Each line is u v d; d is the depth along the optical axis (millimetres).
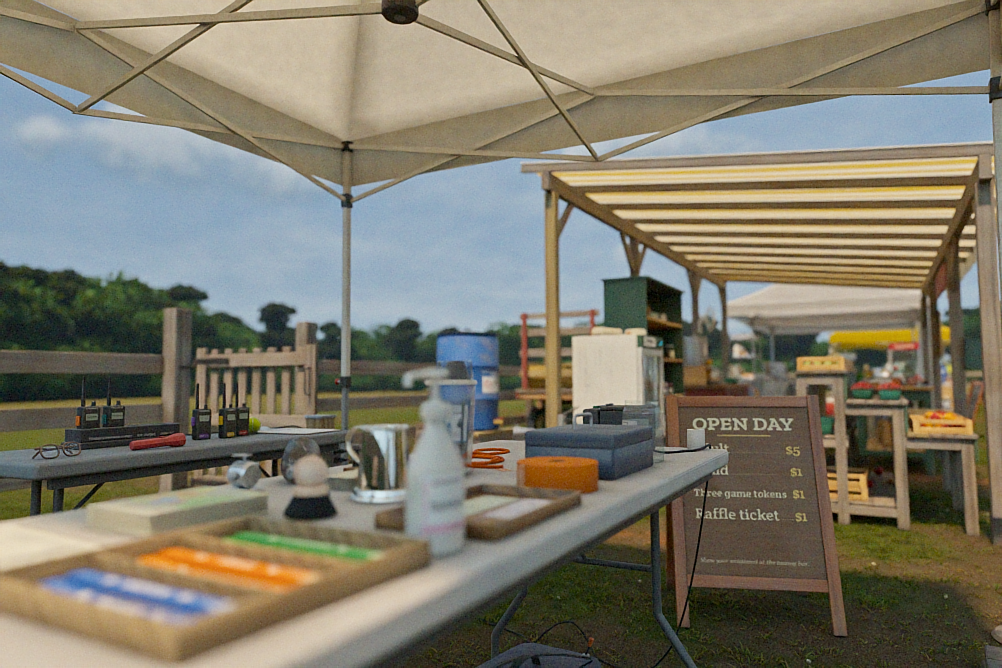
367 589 659
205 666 496
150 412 5115
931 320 8274
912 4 2342
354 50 2990
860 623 2702
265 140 3082
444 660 2353
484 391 6065
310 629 566
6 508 5331
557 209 5449
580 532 1009
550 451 1445
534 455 1462
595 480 1248
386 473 1151
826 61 2493
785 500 2735
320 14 1796
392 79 3077
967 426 4245
